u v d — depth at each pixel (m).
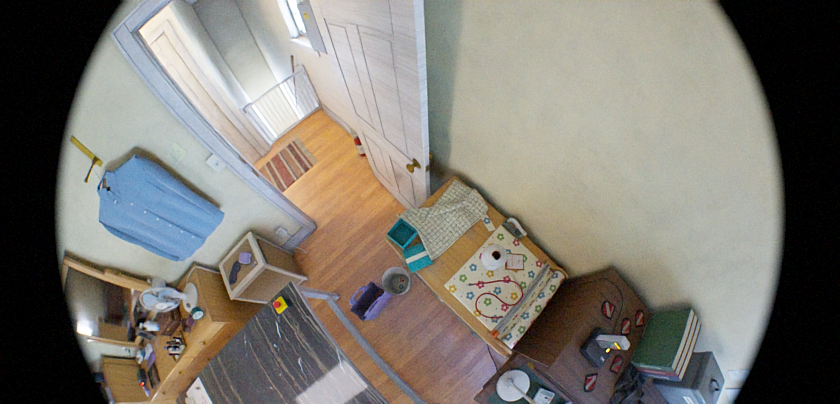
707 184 0.240
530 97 0.585
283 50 2.262
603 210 0.617
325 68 1.659
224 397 0.755
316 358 0.919
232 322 1.062
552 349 0.655
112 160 0.331
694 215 0.306
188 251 0.876
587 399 0.477
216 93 1.457
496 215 1.141
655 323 0.503
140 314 0.659
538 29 0.400
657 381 0.403
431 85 0.901
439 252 1.072
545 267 0.992
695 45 0.117
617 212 0.567
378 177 2.082
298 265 1.844
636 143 0.388
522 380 0.786
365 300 1.585
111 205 0.346
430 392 1.371
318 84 2.150
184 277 0.986
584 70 0.389
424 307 1.663
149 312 0.738
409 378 1.428
